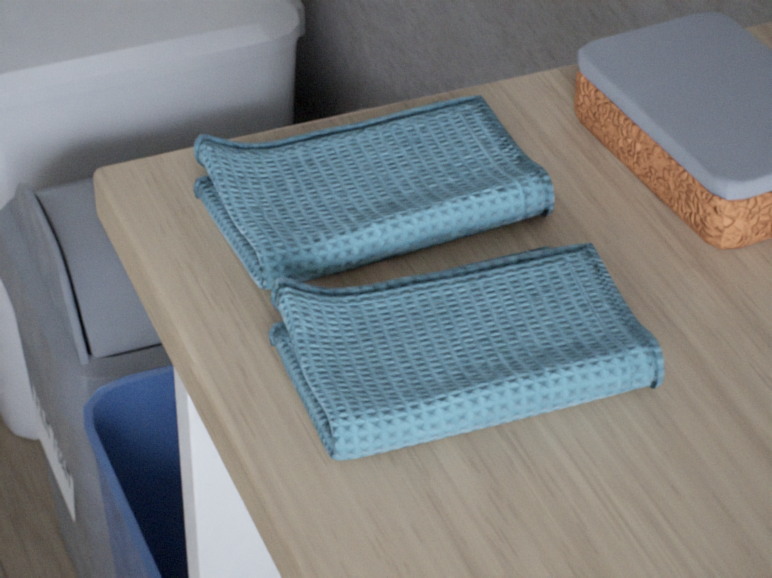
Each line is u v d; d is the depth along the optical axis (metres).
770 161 0.704
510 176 0.720
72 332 1.481
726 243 0.710
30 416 1.886
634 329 0.658
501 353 0.649
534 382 0.636
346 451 0.624
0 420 1.931
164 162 0.753
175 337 0.681
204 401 0.662
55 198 1.546
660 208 0.733
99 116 1.706
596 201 0.736
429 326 0.659
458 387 0.633
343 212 0.707
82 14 1.725
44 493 1.855
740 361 0.669
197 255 0.710
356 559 0.598
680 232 0.723
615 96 0.741
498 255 0.711
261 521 0.626
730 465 0.630
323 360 0.643
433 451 0.634
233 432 0.641
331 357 0.645
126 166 0.751
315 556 0.599
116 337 1.490
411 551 0.601
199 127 1.752
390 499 0.618
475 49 1.506
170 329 0.685
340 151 0.735
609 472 0.628
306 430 0.641
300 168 0.727
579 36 1.334
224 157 0.720
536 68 1.411
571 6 1.335
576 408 0.650
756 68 0.750
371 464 0.629
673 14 1.206
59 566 1.785
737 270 0.706
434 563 0.597
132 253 0.716
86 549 1.643
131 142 1.735
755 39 0.766
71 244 1.503
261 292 0.694
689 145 0.711
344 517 0.612
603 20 1.296
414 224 0.702
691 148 0.710
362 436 0.623
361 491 0.620
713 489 0.622
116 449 1.447
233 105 1.752
